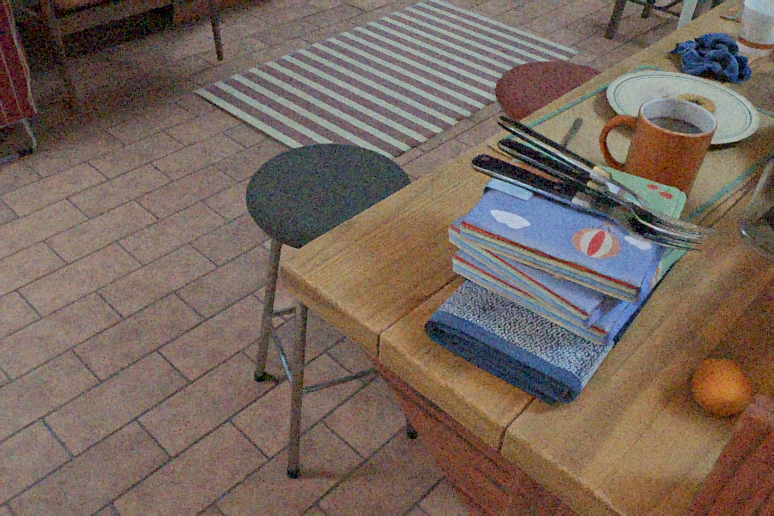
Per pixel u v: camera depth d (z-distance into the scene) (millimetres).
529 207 599
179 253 2100
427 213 766
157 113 2708
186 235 2165
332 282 678
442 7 3611
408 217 760
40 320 1874
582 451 545
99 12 2581
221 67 3020
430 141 2634
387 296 666
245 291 1989
